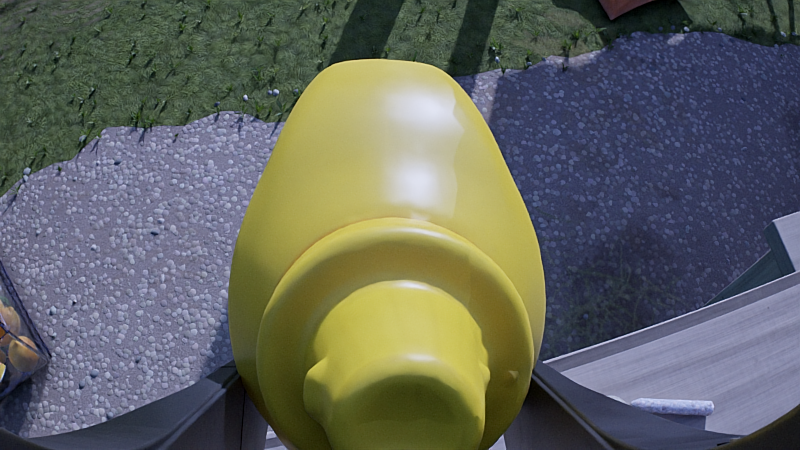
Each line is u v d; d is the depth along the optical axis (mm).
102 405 1245
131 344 1307
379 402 72
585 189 1497
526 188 1493
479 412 73
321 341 87
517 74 1640
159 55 1649
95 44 1670
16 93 1596
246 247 112
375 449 73
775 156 1562
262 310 106
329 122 116
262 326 92
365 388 72
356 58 1649
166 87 1601
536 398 112
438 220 104
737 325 415
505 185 116
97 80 1613
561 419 97
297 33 1684
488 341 92
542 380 112
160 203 1455
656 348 408
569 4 1765
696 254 1429
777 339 410
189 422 89
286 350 91
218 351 1309
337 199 106
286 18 1708
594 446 82
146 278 1374
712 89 1652
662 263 1417
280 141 119
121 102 1580
